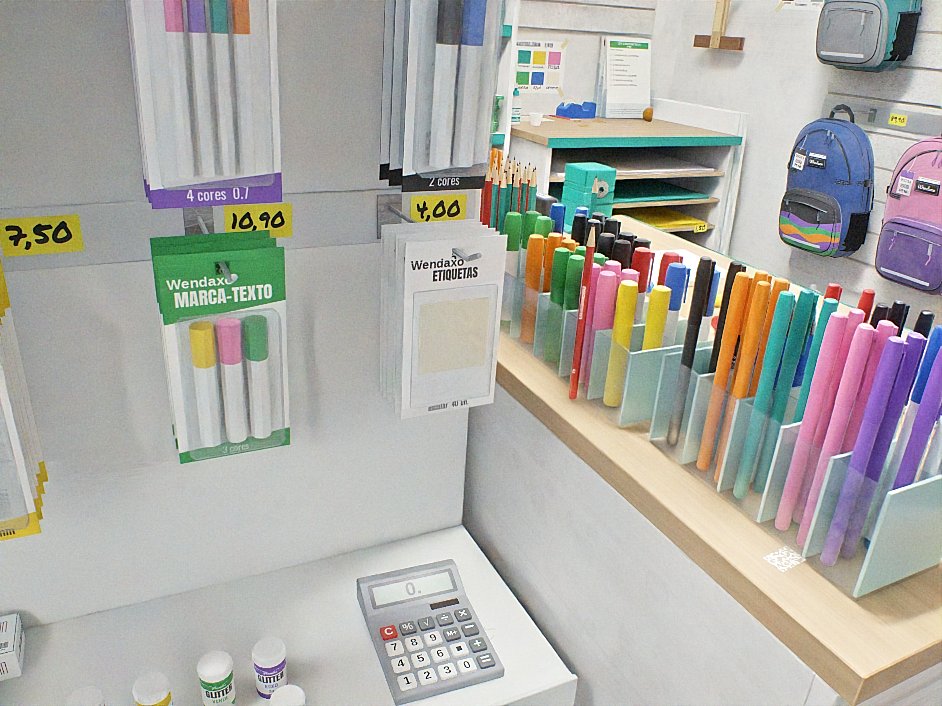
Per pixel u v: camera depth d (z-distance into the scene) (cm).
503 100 238.7
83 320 61.6
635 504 60.0
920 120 212.4
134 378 65.3
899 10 196.9
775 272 272.6
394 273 58.5
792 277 265.8
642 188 274.8
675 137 246.5
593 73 291.0
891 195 204.1
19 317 59.3
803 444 50.6
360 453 78.8
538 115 251.6
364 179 67.4
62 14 52.7
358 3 61.3
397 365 59.7
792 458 51.6
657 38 297.2
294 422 73.9
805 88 249.8
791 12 250.5
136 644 68.9
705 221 277.4
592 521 66.3
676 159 279.6
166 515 71.8
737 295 54.4
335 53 62.0
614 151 289.6
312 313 70.3
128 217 59.5
